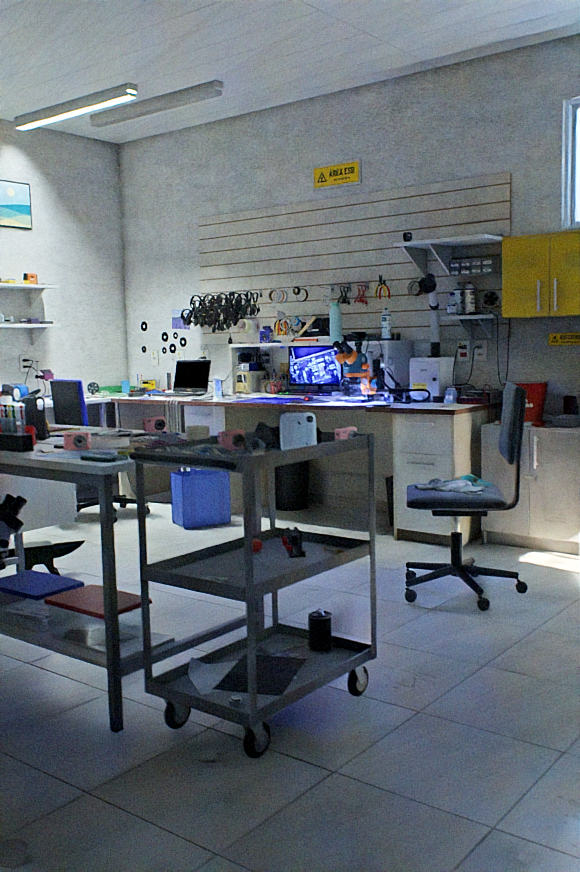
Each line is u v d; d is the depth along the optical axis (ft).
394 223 17.724
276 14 13.948
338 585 13.126
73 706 8.945
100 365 22.516
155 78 17.160
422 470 15.436
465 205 16.719
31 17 13.829
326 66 16.655
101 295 22.431
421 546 15.456
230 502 17.783
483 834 6.470
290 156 19.251
